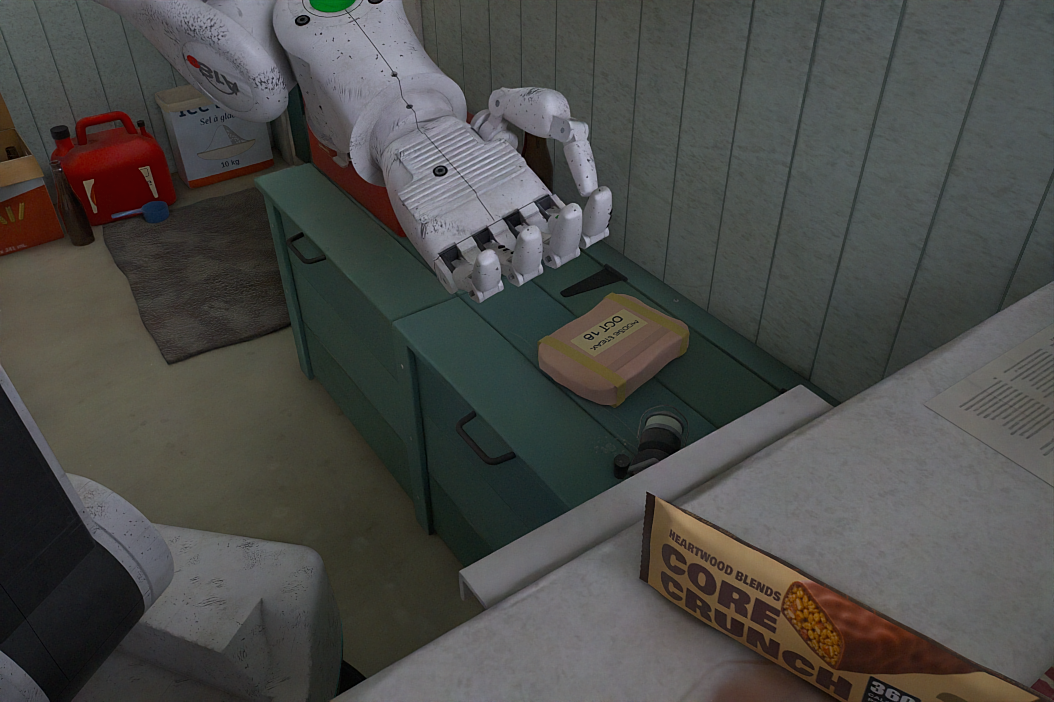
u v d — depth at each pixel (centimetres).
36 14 222.1
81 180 229.2
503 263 43.1
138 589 76.5
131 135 237.3
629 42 120.4
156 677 98.4
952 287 91.9
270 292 211.5
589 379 109.3
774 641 36.8
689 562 38.0
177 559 101.8
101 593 73.1
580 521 47.6
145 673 98.8
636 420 108.6
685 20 110.2
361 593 143.1
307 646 95.1
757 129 106.7
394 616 139.6
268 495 160.2
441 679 38.2
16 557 66.8
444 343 121.0
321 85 50.8
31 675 67.4
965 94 83.3
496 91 48.7
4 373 65.0
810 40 95.7
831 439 50.0
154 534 78.0
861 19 89.6
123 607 75.1
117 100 243.6
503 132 49.3
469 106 164.0
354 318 146.6
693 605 39.4
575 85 134.2
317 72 50.4
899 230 94.9
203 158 251.7
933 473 47.9
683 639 39.8
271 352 193.8
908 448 49.4
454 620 139.0
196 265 221.0
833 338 108.5
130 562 75.7
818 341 111.0
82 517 73.2
